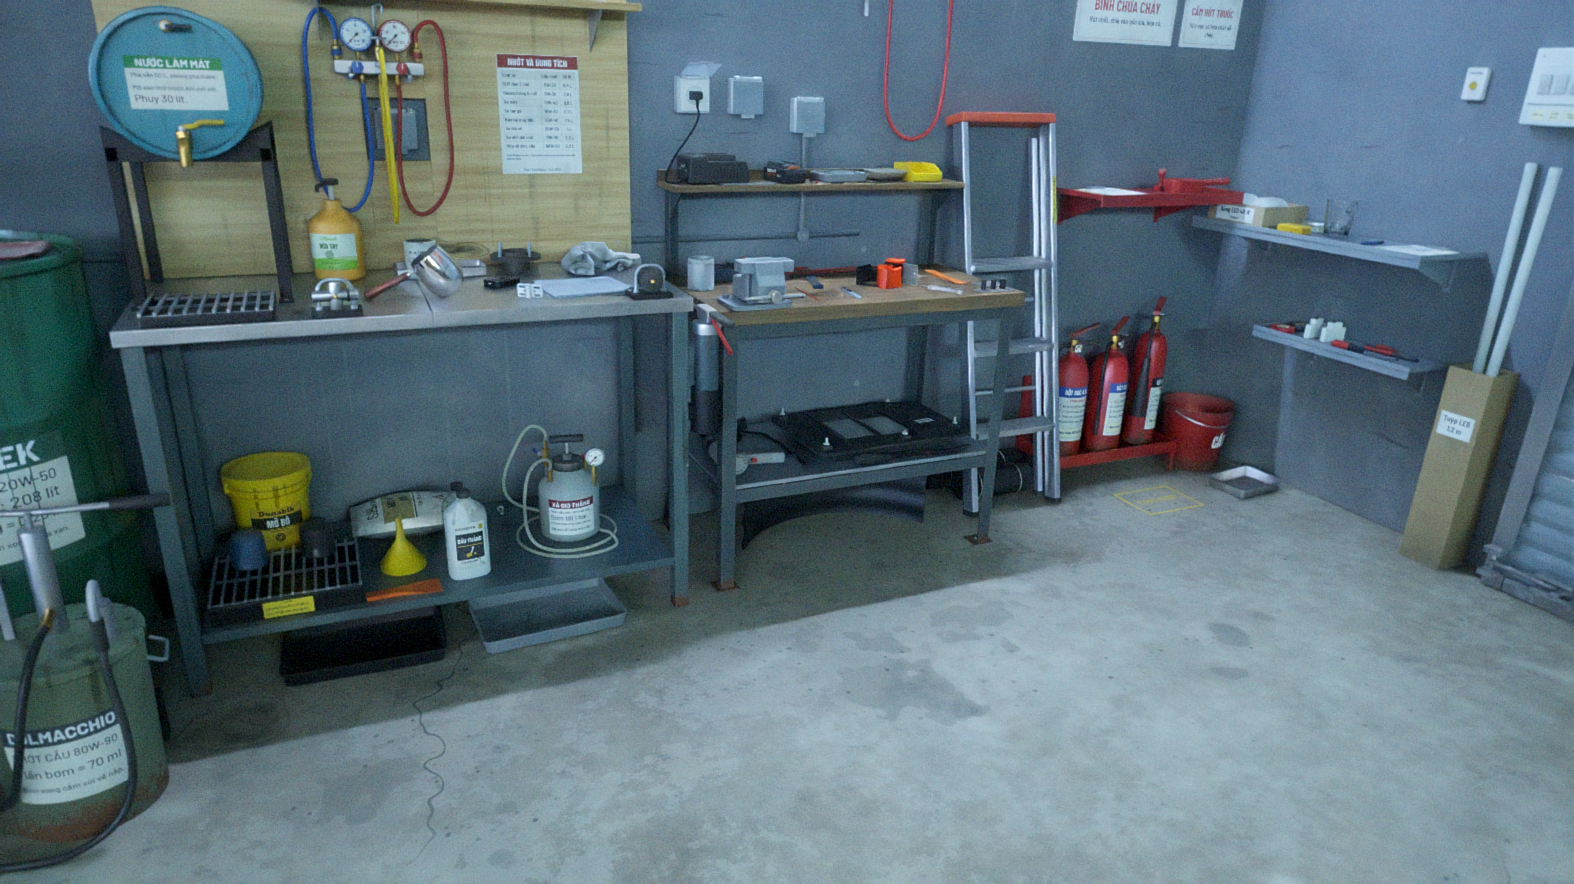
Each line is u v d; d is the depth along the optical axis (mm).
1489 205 2954
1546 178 2809
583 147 2715
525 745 2136
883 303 2686
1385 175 3231
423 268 2262
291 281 2433
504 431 2926
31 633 1831
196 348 2524
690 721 2235
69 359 1963
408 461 2840
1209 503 3515
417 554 2534
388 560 2505
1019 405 3706
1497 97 2900
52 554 1976
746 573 2906
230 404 2599
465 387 2837
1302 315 3568
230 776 2013
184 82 2005
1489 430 2937
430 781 2019
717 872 1815
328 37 2387
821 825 1938
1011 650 2560
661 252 2943
